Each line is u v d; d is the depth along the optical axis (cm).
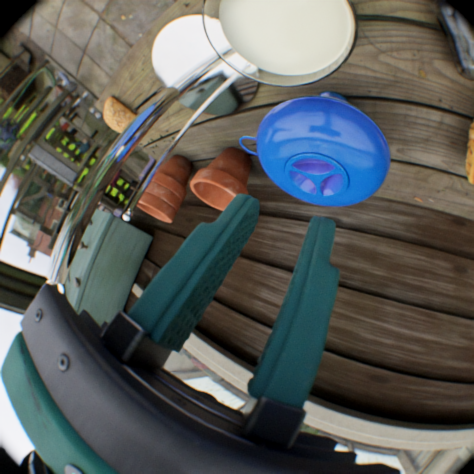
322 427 19.2
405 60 6.8
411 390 15.2
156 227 67.2
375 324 24.2
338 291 29.4
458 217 20.4
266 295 36.2
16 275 122.8
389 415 15.3
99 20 31.8
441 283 19.9
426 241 24.3
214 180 27.8
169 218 40.1
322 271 5.5
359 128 9.0
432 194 18.7
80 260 50.9
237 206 7.7
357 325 25.8
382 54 7.8
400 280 24.8
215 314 39.3
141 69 18.2
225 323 37.4
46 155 103.4
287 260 37.5
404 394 15.6
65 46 41.2
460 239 19.6
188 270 5.6
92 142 148.7
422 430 8.3
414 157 16.1
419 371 16.5
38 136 110.7
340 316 27.9
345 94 14.5
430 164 15.1
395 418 14.3
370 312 25.3
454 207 17.0
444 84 5.7
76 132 128.6
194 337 35.4
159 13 38.7
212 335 38.0
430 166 15.8
